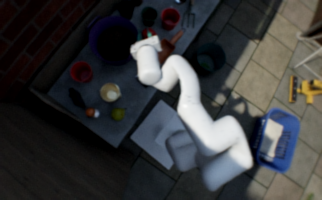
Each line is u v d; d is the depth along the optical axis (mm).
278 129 1878
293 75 2068
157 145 1845
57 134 879
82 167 717
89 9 943
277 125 1888
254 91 2040
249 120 1977
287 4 2304
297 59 2164
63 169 592
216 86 2015
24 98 894
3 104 723
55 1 707
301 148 1969
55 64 917
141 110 1028
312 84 1746
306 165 1939
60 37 875
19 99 862
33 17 658
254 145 1797
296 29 2244
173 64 592
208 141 514
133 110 1024
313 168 1939
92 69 1047
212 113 1958
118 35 1026
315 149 1980
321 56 2209
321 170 1942
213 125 539
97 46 1013
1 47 604
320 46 2090
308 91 2075
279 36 2198
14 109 767
